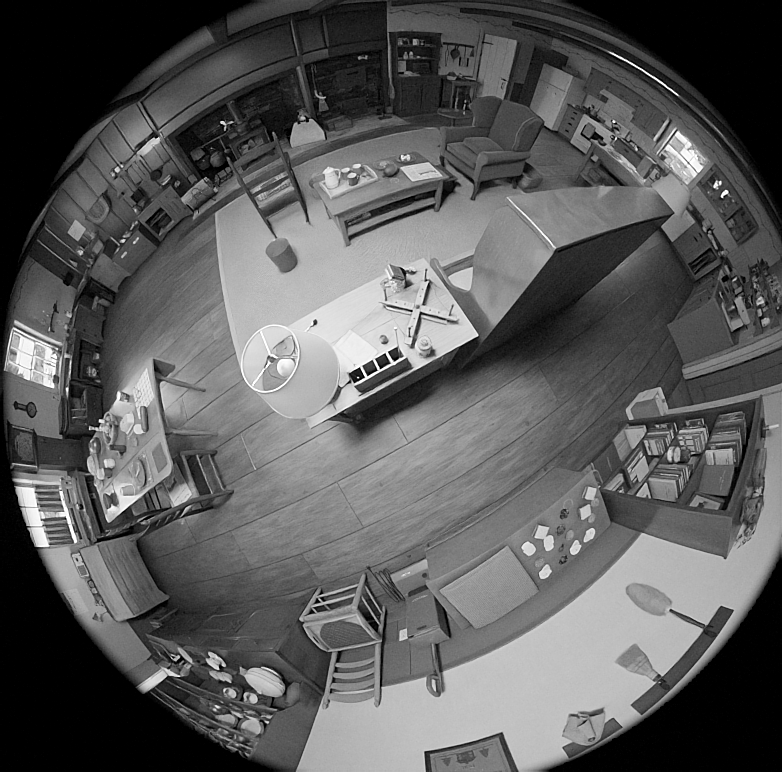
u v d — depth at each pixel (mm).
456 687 556
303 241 2099
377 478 1710
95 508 1036
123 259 1753
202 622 986
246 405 1792
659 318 2043
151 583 1140
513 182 2209
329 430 1771
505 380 1858
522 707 288
